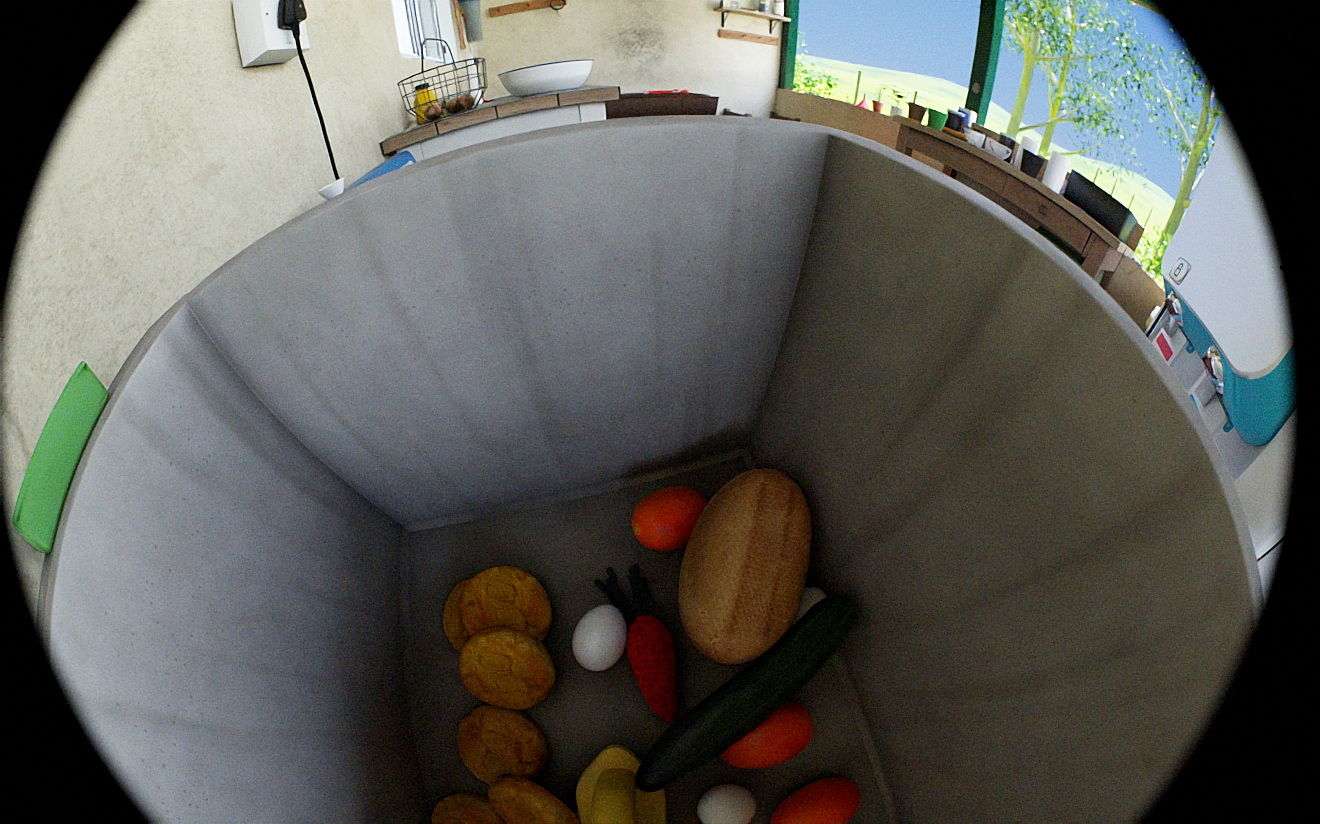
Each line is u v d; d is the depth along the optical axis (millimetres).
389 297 159
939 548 140
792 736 165
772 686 178
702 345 249
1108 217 410
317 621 159
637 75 2053
